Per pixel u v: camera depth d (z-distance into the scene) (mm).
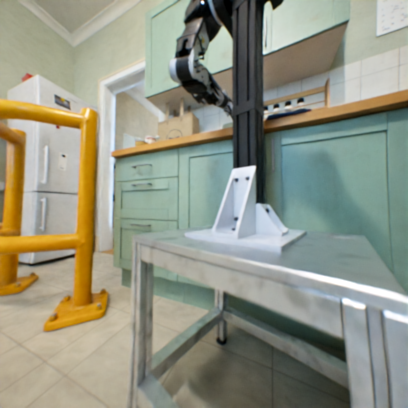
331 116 612
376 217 584
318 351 487
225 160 822
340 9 865
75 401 494
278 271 201
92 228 906
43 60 2123
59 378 557
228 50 1112
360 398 156
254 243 300
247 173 405
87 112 903
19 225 1175
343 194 623
